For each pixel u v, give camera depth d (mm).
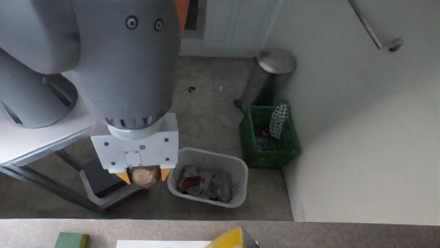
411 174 751
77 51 124
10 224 551
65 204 1449
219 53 2215
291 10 1605
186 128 1794
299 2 1498
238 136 1778
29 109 605
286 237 565
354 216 980
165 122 263
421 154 724
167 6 135
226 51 2192
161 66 171
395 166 804
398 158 794
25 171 674
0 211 1411
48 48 112
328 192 1151
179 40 175
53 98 630
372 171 894
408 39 778
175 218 1438
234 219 1452
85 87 173
